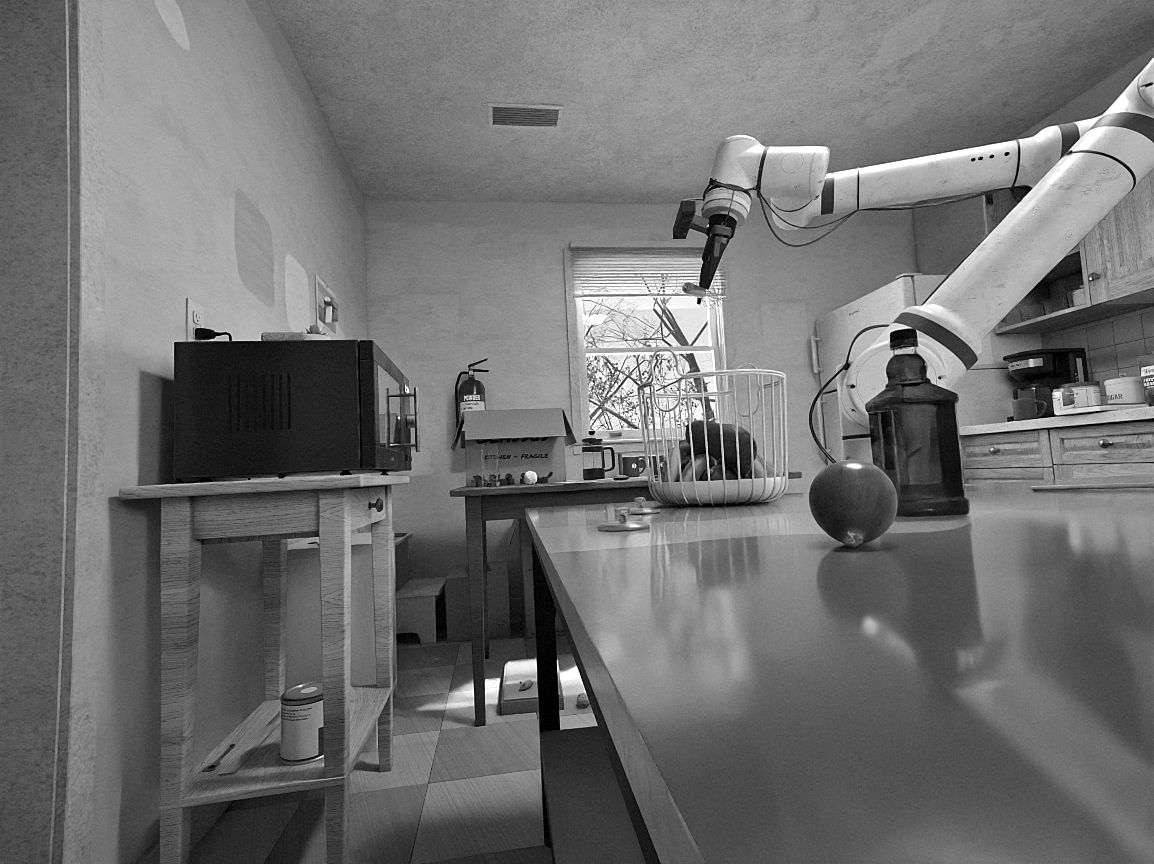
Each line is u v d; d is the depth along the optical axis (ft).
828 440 11.257
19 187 3.162
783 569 1.273
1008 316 9.156
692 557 1.503
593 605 1.015
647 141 9.291
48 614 3.007
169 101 4.252
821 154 3.713
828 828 0.373
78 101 3.256
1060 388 7.619
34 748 2.951
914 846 0.354
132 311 3.685
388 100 8.012
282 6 6.425
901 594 0.993
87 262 3.235
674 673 0.660
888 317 9.452
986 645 0.713
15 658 2.972
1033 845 0.352
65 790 2.967
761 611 0.919
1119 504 2.414
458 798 4.541
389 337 10.518
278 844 4.114
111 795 3.357
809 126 9.146
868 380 3.398
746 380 11.401
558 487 5.947
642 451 10.968
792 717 0.534
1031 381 9.256
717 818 0.387
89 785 3.118
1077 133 3.530
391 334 10.527
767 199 11.540
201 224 4.610
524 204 11.085
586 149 9.424
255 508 3.669
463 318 10.734
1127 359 8.290
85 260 3.220
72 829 2.999
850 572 1.205
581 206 11.240
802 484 11.373
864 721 0.520
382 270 10.605
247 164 5.552
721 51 7.407
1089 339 8.780
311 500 3.719
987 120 9.314
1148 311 8.029
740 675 0.644
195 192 4.544
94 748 3.158
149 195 3.934
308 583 5.443
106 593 3.349
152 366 3.867
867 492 1.531
